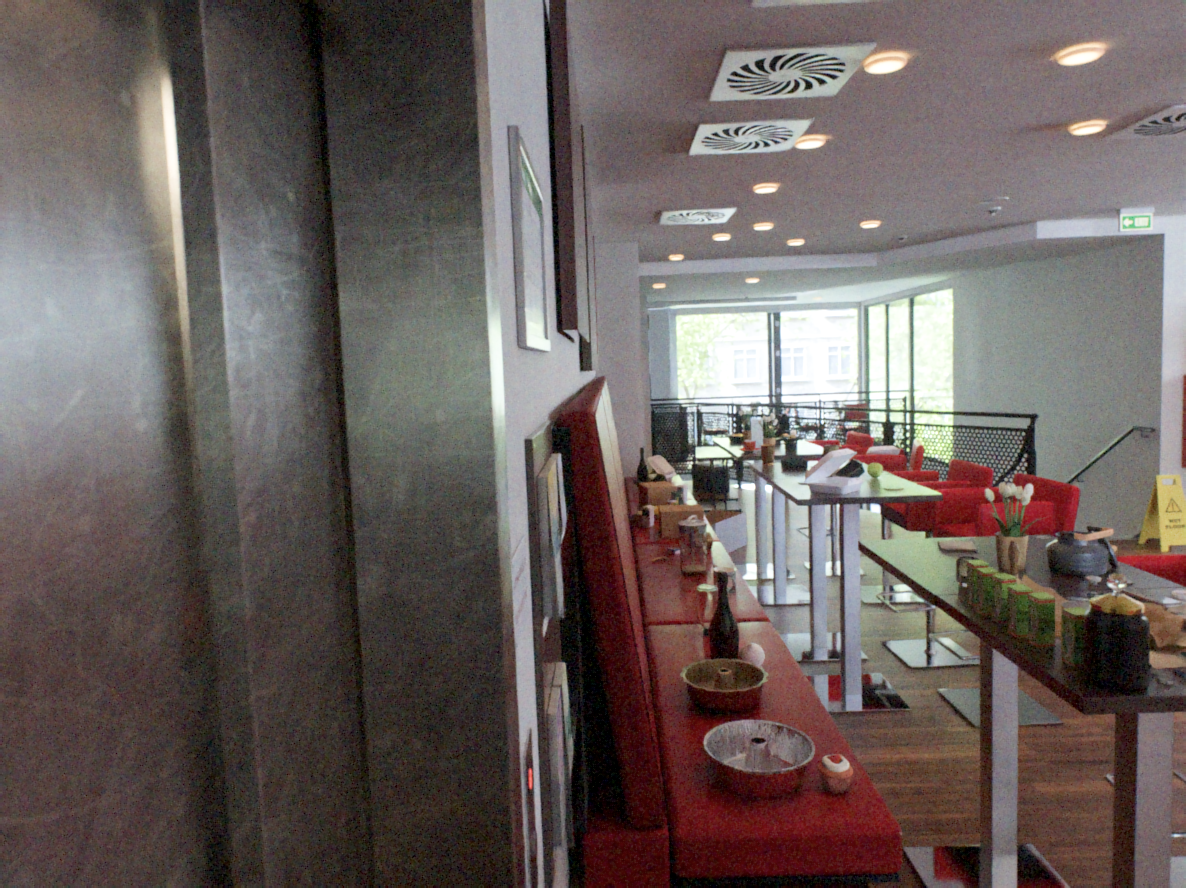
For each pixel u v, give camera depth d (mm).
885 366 13730
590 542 1602
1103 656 1471
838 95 3306
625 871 1656
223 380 597
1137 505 7213
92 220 506
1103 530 2259
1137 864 1760
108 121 526
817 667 4348
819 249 7975
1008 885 2451
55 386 466
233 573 609
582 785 1644
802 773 1791
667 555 4036
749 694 2182
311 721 729
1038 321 8760
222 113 600
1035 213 6347
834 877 1661
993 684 2399
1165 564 2515
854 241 7513
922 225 6729
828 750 1969
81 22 502
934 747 3416
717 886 1666
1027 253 7793
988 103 3488
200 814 608
